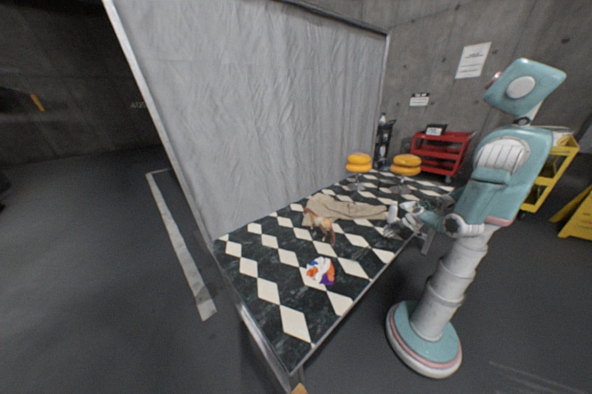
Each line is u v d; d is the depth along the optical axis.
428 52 3.026
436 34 2.881
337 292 0.685
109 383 1.048
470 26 2.602
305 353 0.525
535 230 1.988
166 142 0.696
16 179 4.571
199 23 0.663
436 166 3.384
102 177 4.365
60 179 4.393
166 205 2.937
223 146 0.862
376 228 1.006
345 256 0.840
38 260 1.969
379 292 1.451
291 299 0.670
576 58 2.116
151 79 0.628
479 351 1.091
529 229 2.007
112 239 2.227
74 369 1.113
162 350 1.178
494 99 0.509
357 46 1.211
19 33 5.222
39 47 5.493
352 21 1.080
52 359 1.165
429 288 0.910
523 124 0.529
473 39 2.625
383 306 1.353
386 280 1.542
